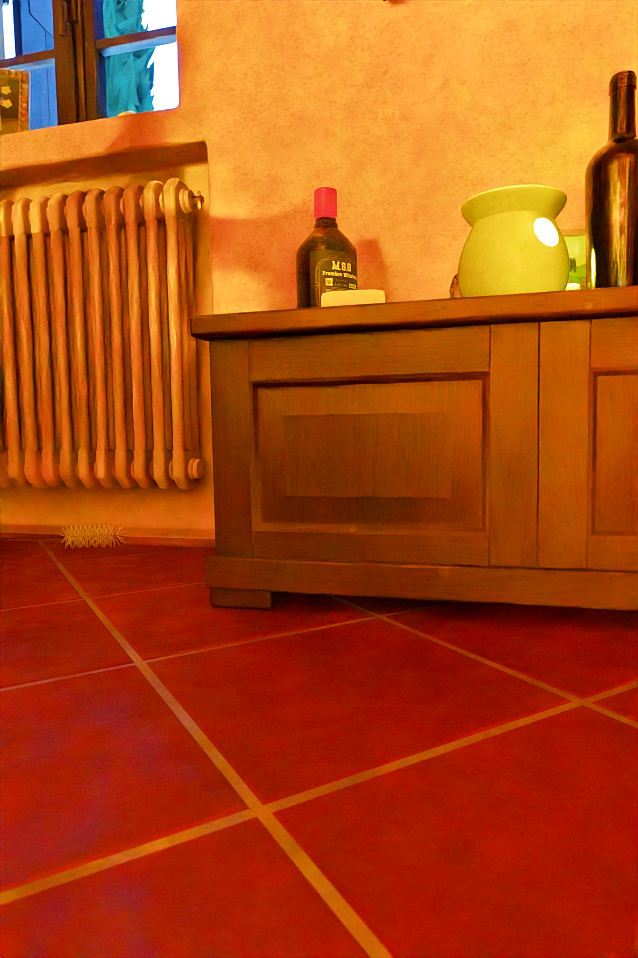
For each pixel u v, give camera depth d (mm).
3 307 1394
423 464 784
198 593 957
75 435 1412
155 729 521
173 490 1461
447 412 772
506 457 757
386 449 795
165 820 398
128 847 374
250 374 832
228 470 850
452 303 733
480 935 304
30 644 737
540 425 745
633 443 722
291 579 826
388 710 549
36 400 1429
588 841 372
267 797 422
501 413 755
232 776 451
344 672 636
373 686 601
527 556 760
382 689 593
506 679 612
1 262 1387
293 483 829
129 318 1366
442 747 487
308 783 438
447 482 778
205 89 1263
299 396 823
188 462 1336
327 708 555
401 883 340
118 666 667
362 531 811
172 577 1065
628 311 690
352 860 359
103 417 1358
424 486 786
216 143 1266
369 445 800
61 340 1366
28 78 1479
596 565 741
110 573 1103
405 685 602
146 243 1302
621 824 387
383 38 1169
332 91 1200
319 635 752
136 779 446
